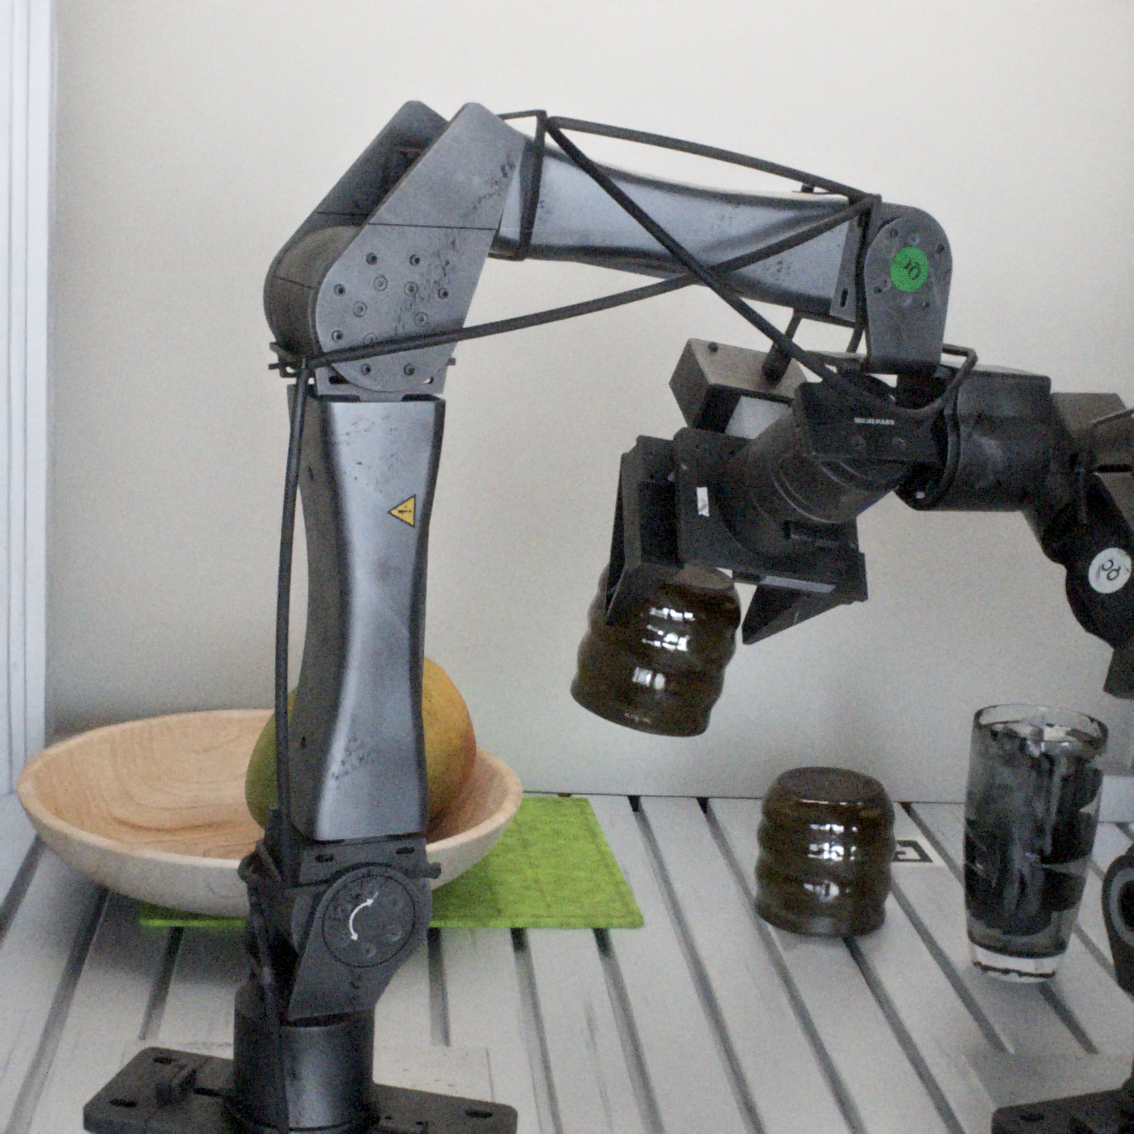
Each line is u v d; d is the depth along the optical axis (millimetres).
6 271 1337
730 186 1404
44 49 1310
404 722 894
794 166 1404
